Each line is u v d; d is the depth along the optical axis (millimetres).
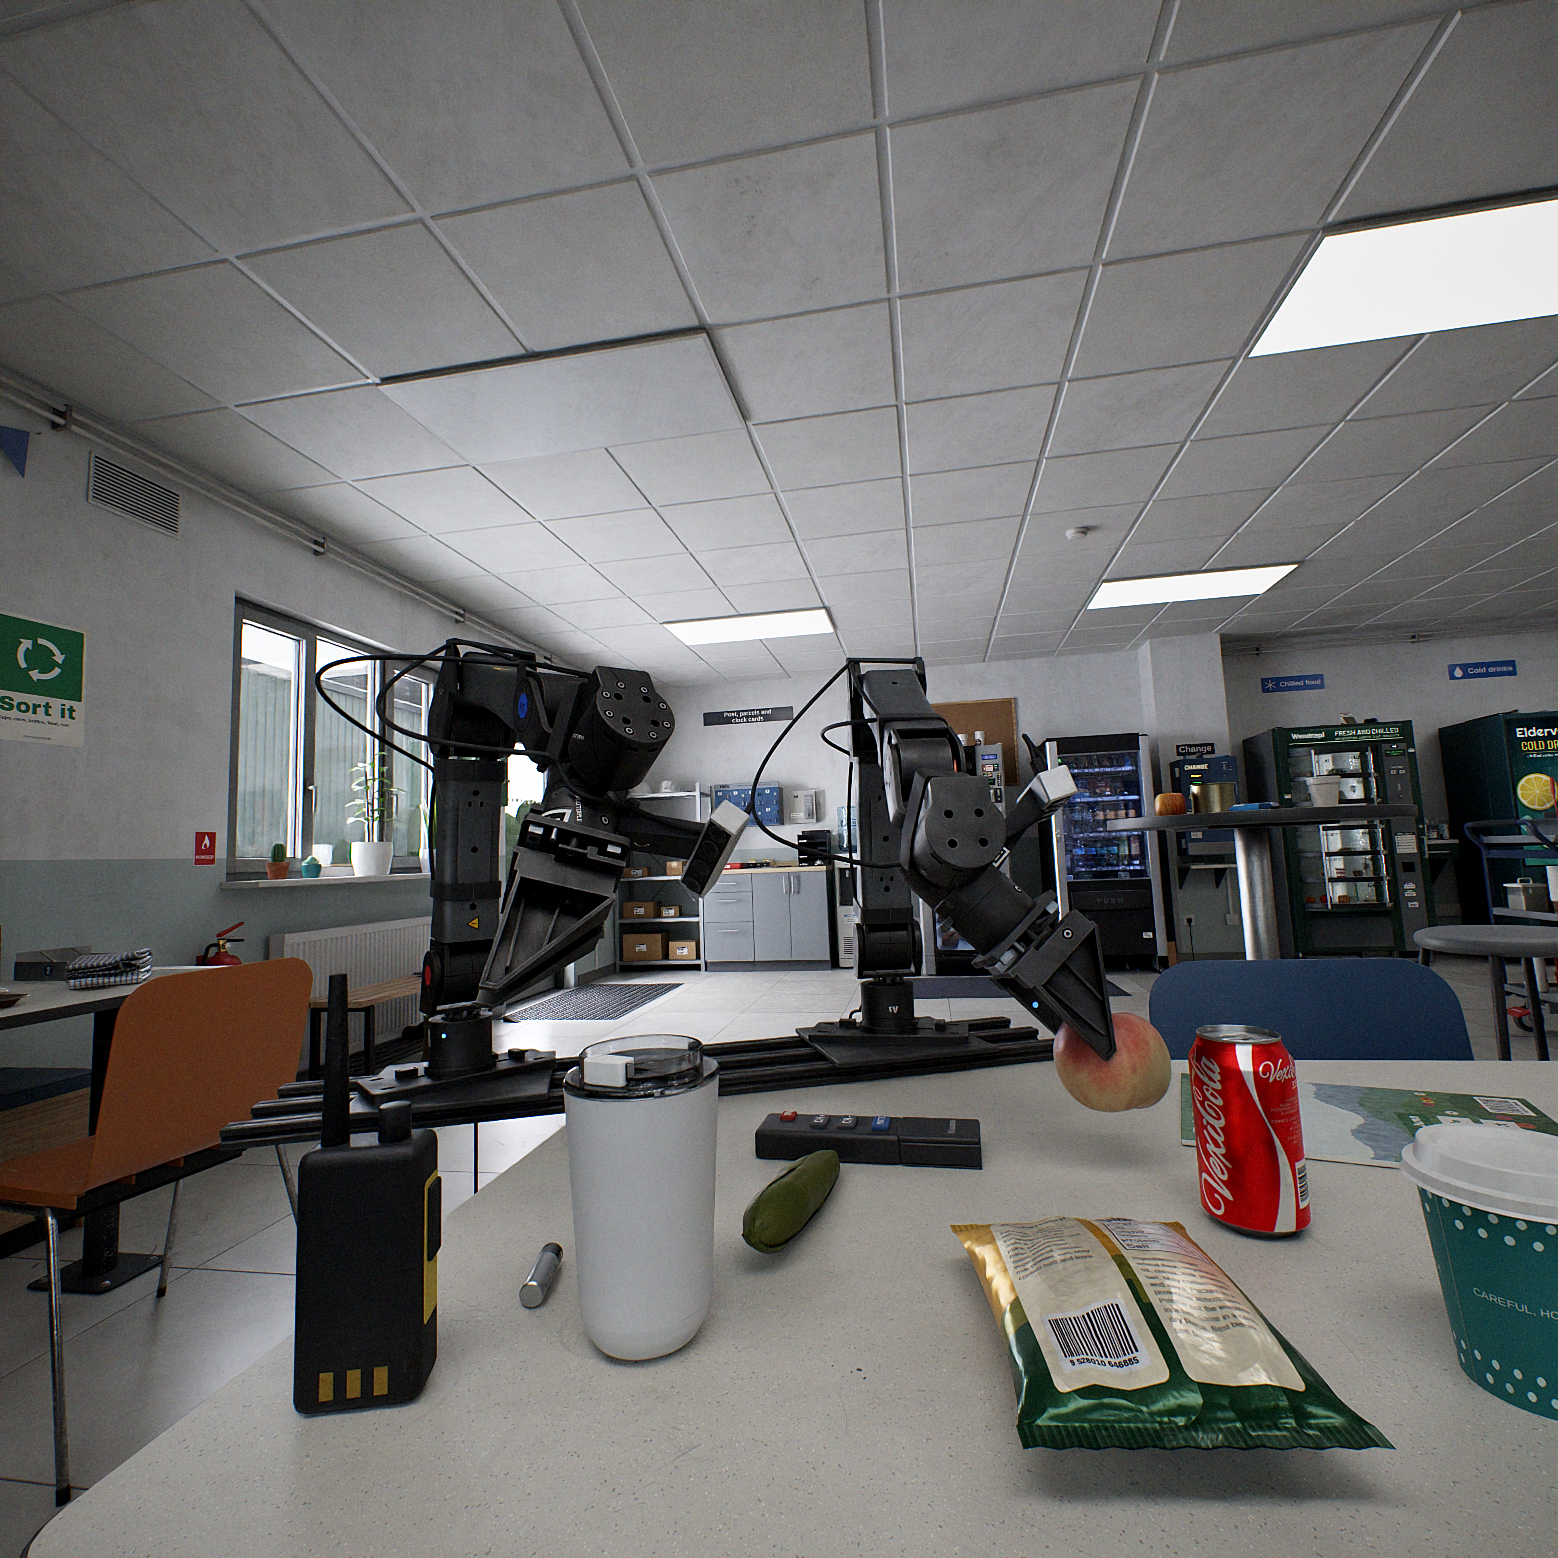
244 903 3432
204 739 3288
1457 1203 358
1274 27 1694
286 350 2606
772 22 1643
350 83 1735
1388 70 1800
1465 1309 361
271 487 3517
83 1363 1661
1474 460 3719
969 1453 332
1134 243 2289
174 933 3109
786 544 4390
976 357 2790
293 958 1735
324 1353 372
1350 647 6801
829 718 7570
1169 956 6049
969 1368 387
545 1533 301
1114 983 5694
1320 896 6419
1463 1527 288
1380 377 3024
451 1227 562
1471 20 1696
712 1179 426
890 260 2326
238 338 2539
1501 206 2184
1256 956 1933
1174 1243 404
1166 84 1812
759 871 7002
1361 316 2624
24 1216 2166
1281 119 1912
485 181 1996
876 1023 952
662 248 2237
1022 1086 840
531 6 1595
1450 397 3170
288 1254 2105
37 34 1609
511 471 3460
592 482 3590
